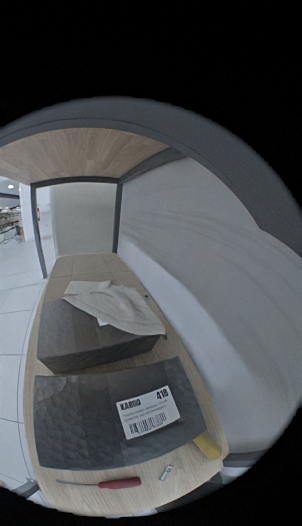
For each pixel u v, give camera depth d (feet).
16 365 1.365
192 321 1.163
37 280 3.155
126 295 1.195
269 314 0.349
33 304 2.395
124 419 0.457
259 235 0.307
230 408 0.506
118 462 0.257
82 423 0.425
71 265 2.372
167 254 1.421
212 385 0.813
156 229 1.511
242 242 0.471
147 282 2.076
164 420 0.438
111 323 0.942
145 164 0.904
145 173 1.226
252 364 0.443
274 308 0.306
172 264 1.369
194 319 1.132
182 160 0.530
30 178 1.129
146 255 1.953
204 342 0.994
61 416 0.435
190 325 1.197
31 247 6.284
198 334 1.079
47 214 7.499
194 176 0.561
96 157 0.870
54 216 2.522
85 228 3.017
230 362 0.664
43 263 2.940
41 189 5.724
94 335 0.857
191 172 0.556
